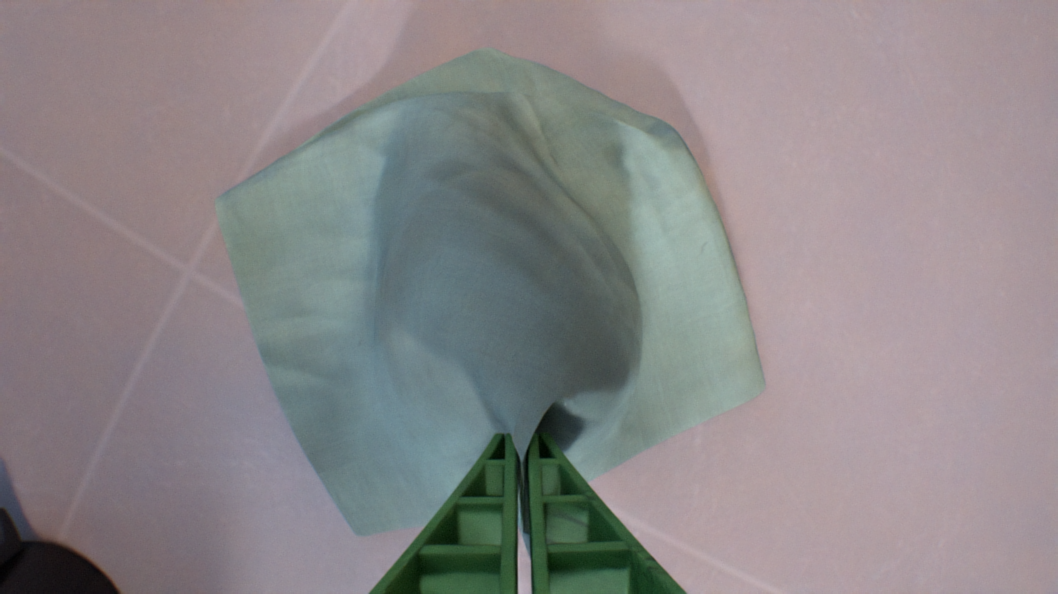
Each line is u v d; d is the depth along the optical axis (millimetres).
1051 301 273
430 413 168
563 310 151
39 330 213
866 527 266
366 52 222
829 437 259
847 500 263
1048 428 279
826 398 258
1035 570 286
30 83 205
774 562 261
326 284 223
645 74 237
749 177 245
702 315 240
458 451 171
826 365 256
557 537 100
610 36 234
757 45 242
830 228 252
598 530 96
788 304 252
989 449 273
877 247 256
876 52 249
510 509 96
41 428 215
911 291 260
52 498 218
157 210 216
